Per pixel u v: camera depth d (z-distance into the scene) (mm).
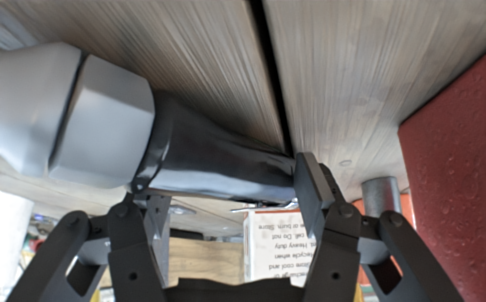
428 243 87
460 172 74
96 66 61
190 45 68
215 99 95
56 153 52
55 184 224
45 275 54
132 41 64
